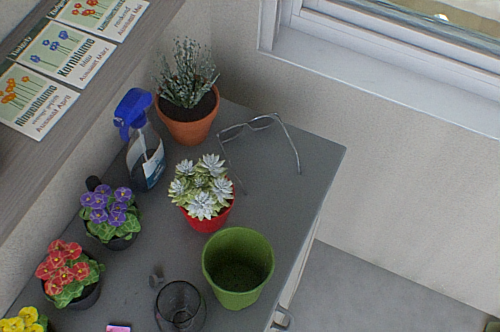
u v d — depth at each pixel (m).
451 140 1.364
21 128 0.663
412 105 1.340
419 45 1.343
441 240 1.733
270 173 1.182
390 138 1.458
